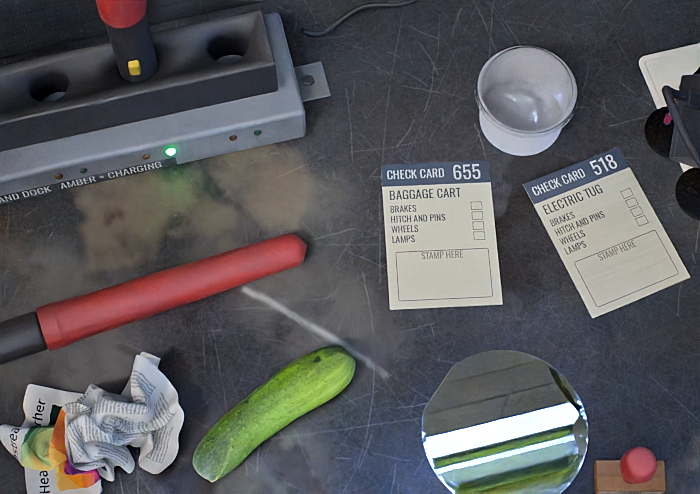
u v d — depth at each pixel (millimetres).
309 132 1308
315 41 1351
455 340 1221
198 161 1295
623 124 1314
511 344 1220
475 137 1307
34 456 1147
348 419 1190
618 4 1372
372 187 1284
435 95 1326
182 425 1187
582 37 1355
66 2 1295
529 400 1197
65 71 1225
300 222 1269
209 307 1233
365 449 1179
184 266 1215
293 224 1268
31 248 1256
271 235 1263
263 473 1170
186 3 1348
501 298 1237
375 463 1174
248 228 1266
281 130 1280
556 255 1256
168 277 1206
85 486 1162
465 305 1234
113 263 1250
